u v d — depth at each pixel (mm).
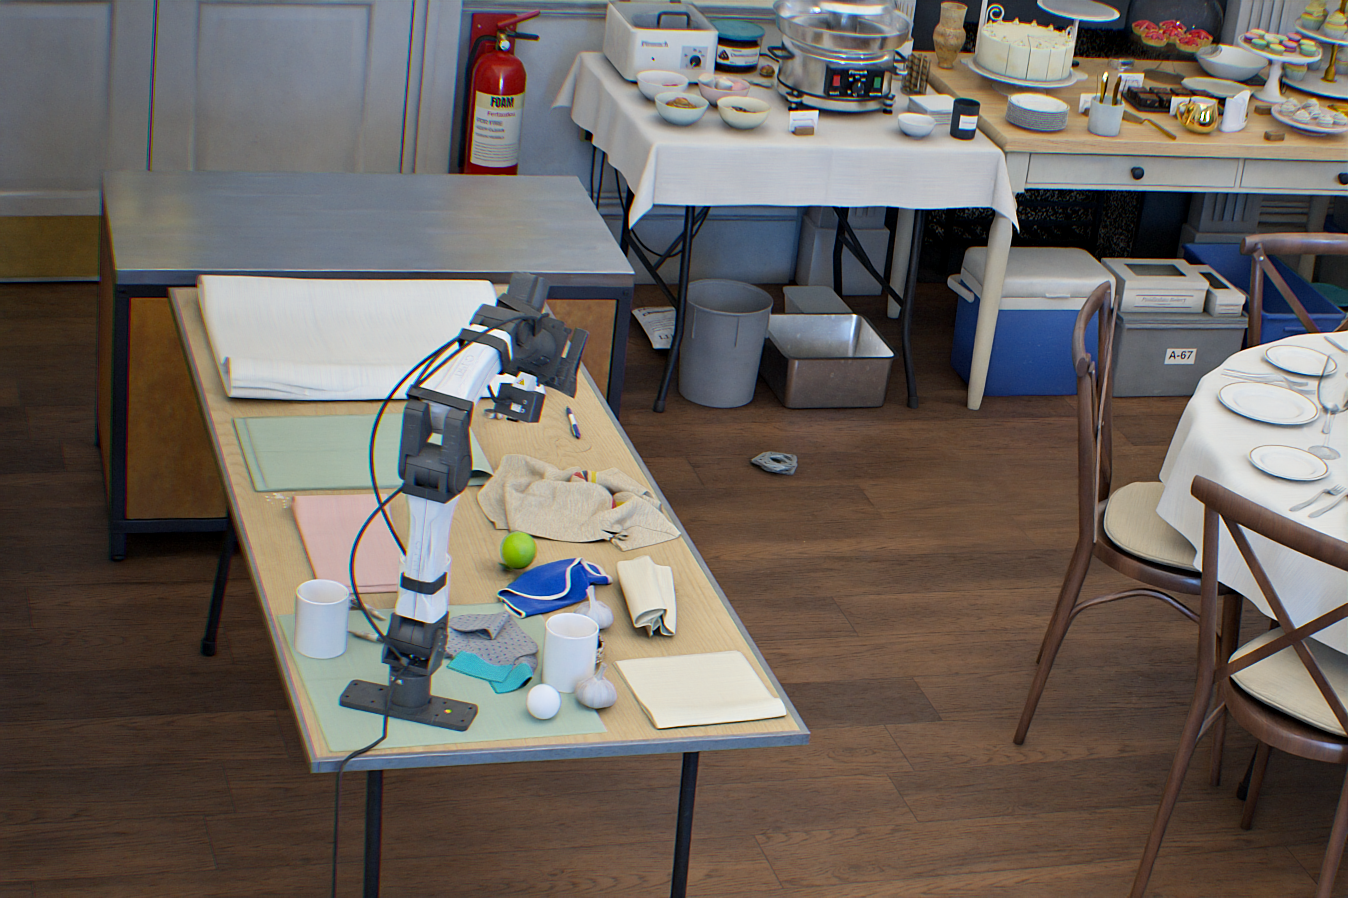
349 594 4372
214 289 5290
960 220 8272
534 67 7530
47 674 5474
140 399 5803
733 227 7941
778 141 6849
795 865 5280
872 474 6957
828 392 7261
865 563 6498
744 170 6814
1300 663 5257
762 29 7366
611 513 4692
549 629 4167
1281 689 5150
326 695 4076
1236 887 5442
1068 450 7277
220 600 5595
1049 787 5689
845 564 6478
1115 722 5980
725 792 5482
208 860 4977
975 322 7507
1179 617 6486
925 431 7251
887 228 8121
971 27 8276
